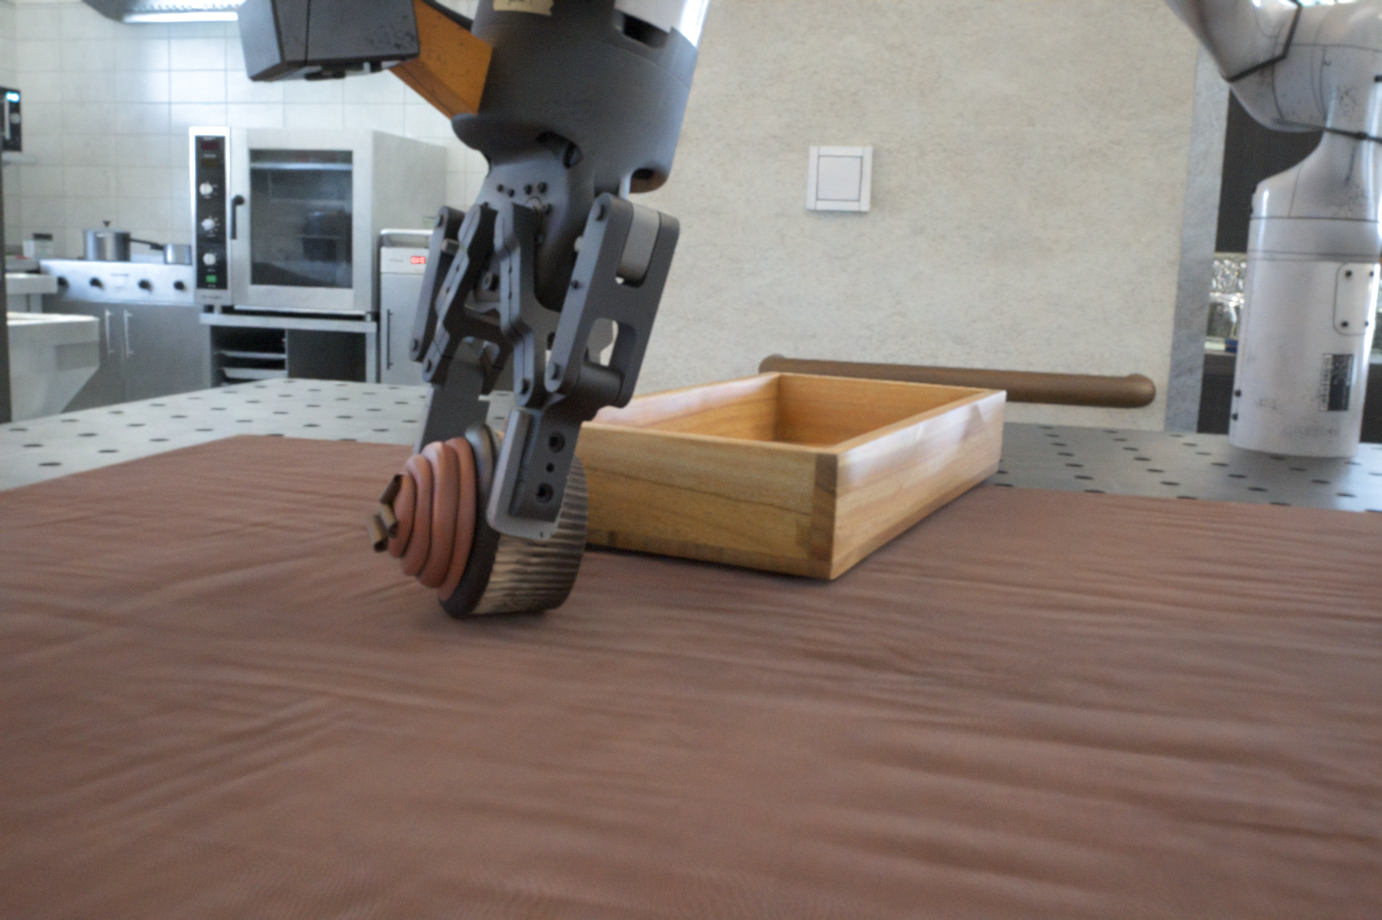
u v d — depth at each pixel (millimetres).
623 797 278
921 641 404
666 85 389
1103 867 252
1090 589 480
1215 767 307
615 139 379
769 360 1574
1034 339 1569
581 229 373
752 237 1621
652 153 390
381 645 378
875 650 393
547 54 372
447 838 254
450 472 390
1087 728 331
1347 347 876
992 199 1554
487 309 409
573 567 400
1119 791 290
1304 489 742
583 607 429
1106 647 405
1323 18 854
